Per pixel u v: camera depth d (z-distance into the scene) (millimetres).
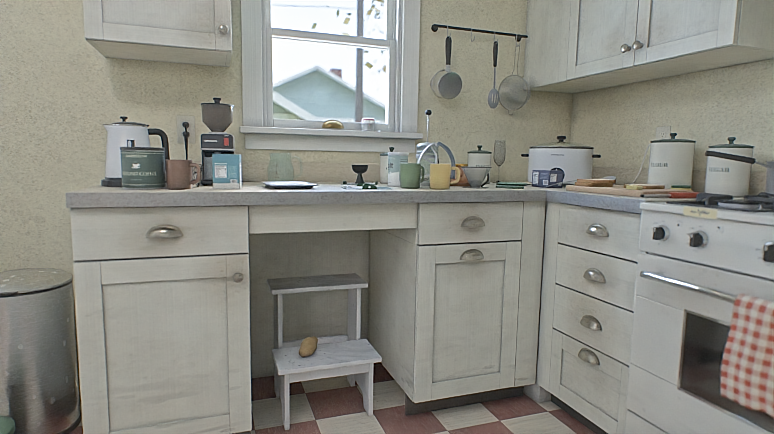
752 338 1097
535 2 2445
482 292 1904
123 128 1632
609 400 1668
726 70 1874
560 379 1899
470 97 2465
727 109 1874
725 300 1167
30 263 1902
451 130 2451
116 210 1430
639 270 1473
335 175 2256
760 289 1146
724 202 1355
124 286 1469
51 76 1854
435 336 1856
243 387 1620
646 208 1437
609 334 1651
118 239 1441
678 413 1359
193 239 1512
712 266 1302
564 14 2247
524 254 1943
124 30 1633
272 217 1602
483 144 2522
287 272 2235
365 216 1711
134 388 1512
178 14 1689
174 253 1498
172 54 1824
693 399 1315
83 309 1431
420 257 1786
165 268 1495
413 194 1722
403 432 1817
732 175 1691
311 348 1876
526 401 2069
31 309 1628
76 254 1408
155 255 1480
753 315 1098
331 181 2253
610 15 1997
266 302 2219
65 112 1883
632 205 1518
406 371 1920
